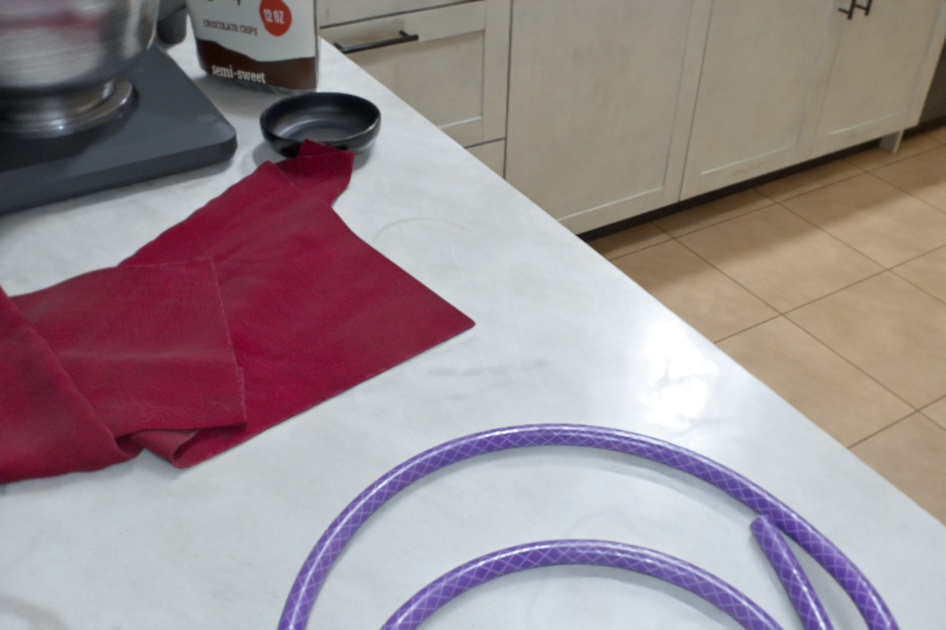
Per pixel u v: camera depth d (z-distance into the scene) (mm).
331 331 542
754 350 2000
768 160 2407
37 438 450
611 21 1890
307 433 476
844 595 401
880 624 359
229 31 789
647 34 1961
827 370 1950
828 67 2334
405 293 574
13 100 631
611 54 1937
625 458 466
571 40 1861
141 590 396
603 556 405
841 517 437
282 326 544
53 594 393
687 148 2219
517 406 496
